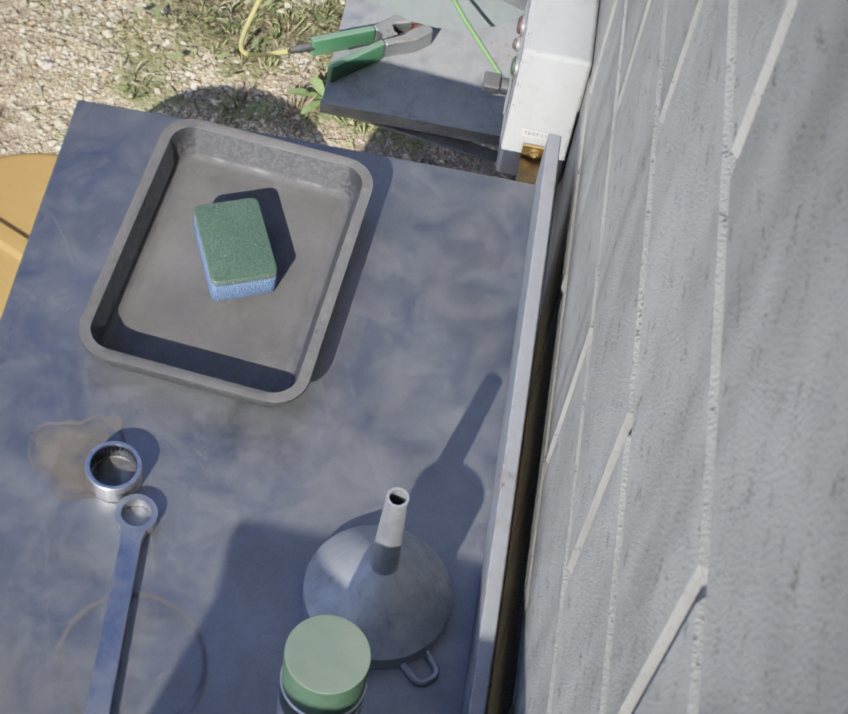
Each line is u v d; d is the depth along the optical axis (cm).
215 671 146.7
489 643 142.5
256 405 162.0
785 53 77.1
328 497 157.5
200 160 176.9
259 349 165.1
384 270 172.6
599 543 109.1
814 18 71.9
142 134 178.6
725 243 86.0
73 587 149.4
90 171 175.1
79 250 169.5
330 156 174.7
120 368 162.5
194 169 176.3
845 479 54.2
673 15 120.8
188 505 155.3
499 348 169.0
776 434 65.3
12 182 230.4
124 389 161.2
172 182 174.9
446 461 161.1
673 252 100.7
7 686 143.5
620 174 136.7
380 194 177.9
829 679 51.6
